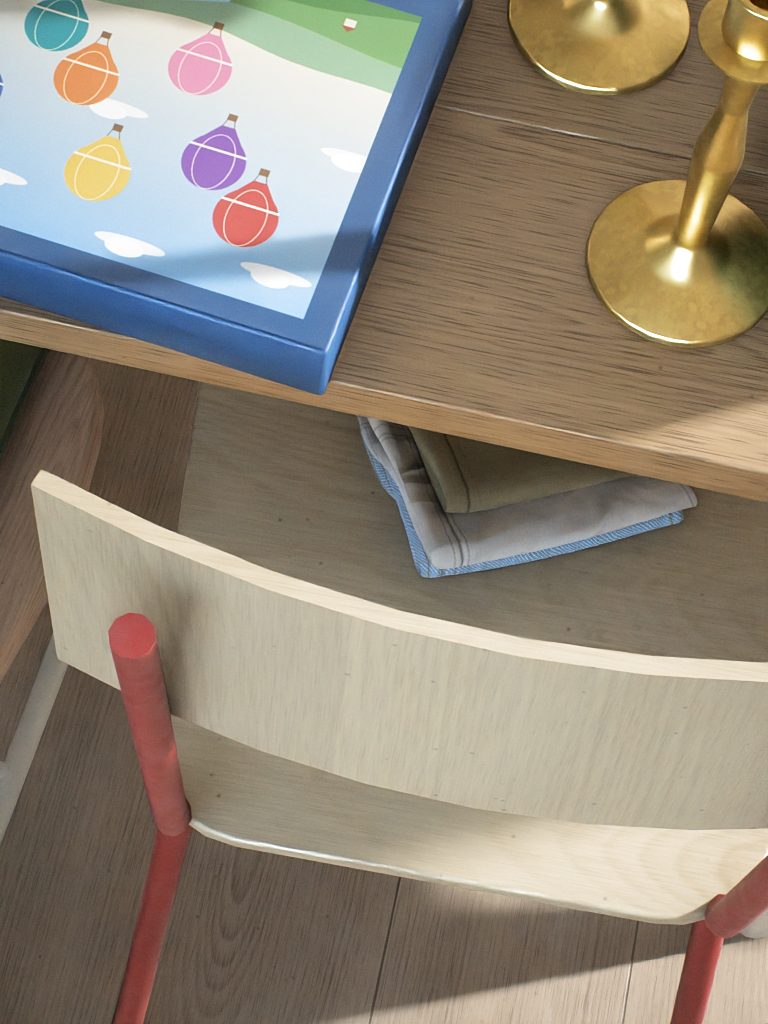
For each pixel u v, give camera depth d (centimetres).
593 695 89.7
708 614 129.5
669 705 90.0
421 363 100.7
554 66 108.2
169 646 96.6
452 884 121.5
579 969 165.6
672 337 101.7
